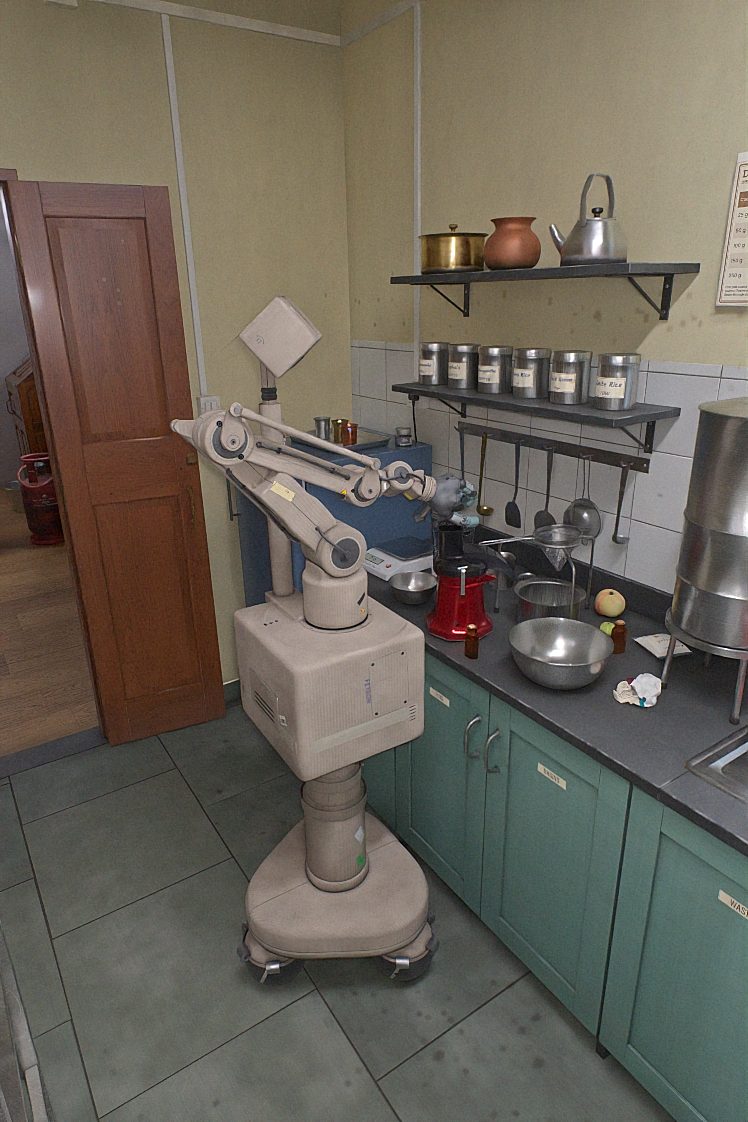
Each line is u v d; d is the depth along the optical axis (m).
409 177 2.451
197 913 2.083
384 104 2.481
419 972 1.808
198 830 2.410
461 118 2.187
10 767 2.757
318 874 1.822
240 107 2.482
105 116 2.265
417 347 2.594
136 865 2.266
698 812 1.237
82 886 2.190
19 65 2.106
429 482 1.625
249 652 1.637
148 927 2.040
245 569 2.820
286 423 2.934
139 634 2.763
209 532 2.882
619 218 1.802
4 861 2.295
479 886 1.922
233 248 2.608
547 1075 1.631
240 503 2.713
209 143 2.459
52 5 2.105
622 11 1.680
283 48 2.505
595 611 2.018
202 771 2.709
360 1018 1.769
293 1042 1.716
